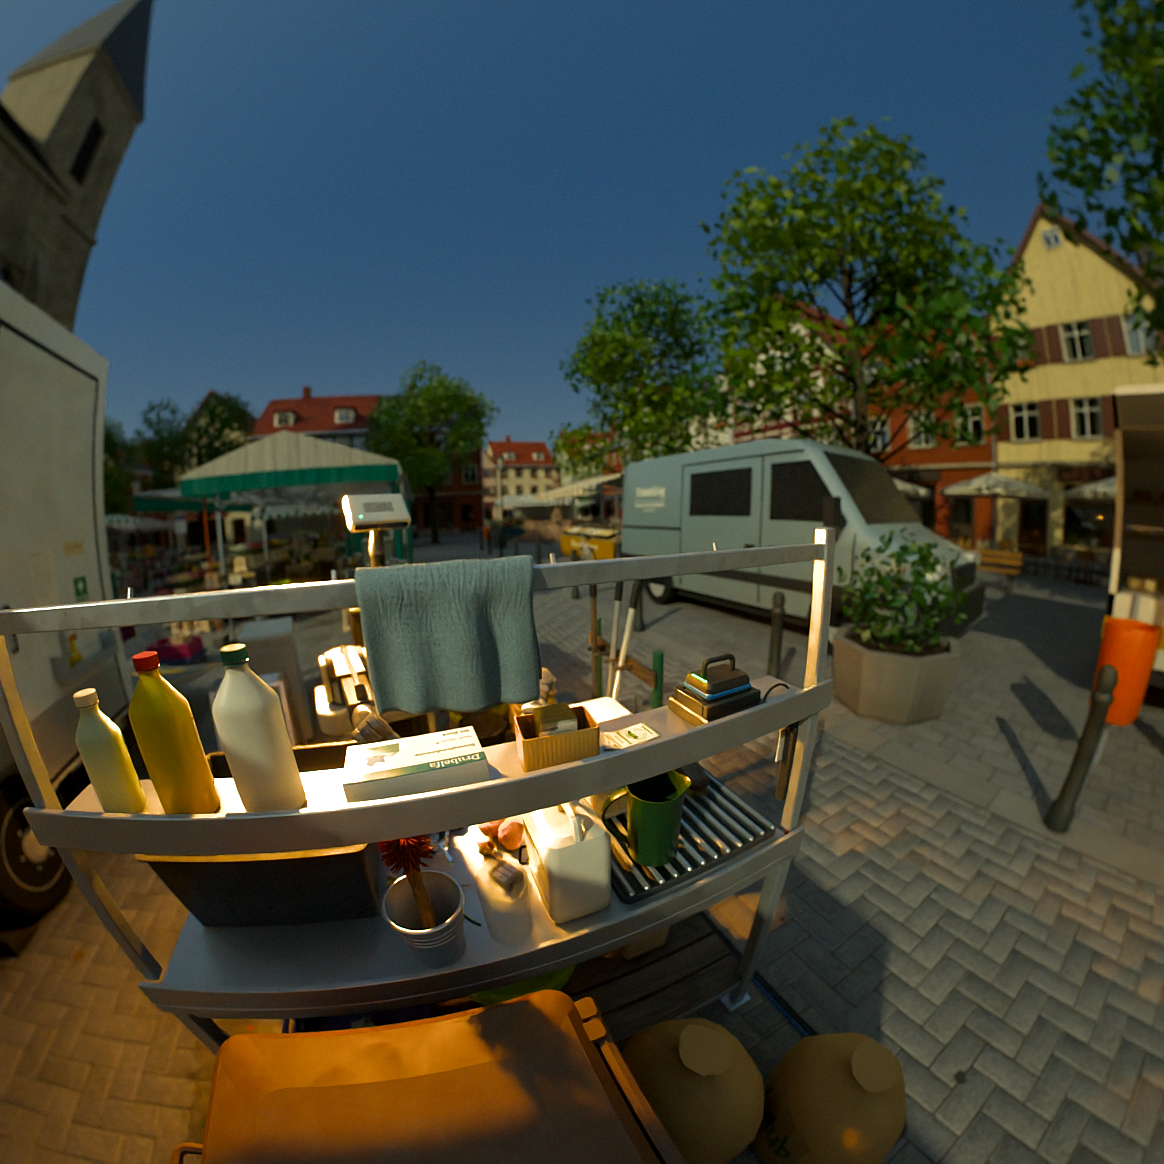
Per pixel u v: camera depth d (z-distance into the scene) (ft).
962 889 3.596
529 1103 0.844
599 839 2.166
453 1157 0.582
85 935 2.079
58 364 3.162
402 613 1.418
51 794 0.862
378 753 1.745
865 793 6.212
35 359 2.617
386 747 1.803
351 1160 0.475
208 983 1.206
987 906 3.147
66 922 2.058
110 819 0.938
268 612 1.264
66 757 3.095
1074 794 3.621
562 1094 0.897
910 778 6.321
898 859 4.526
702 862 2.529
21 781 2.406
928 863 4.259
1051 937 2.225
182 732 1.270
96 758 1.061
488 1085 0.909
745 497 16.343
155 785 1.193
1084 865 2.876
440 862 2.658
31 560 2.984
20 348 2.260
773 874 2.698
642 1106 0.872
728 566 2.036
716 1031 1.648
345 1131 0.585
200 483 13.777
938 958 2.764
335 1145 0.515
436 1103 0.797
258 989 1.208
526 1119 0.774
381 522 4.358
